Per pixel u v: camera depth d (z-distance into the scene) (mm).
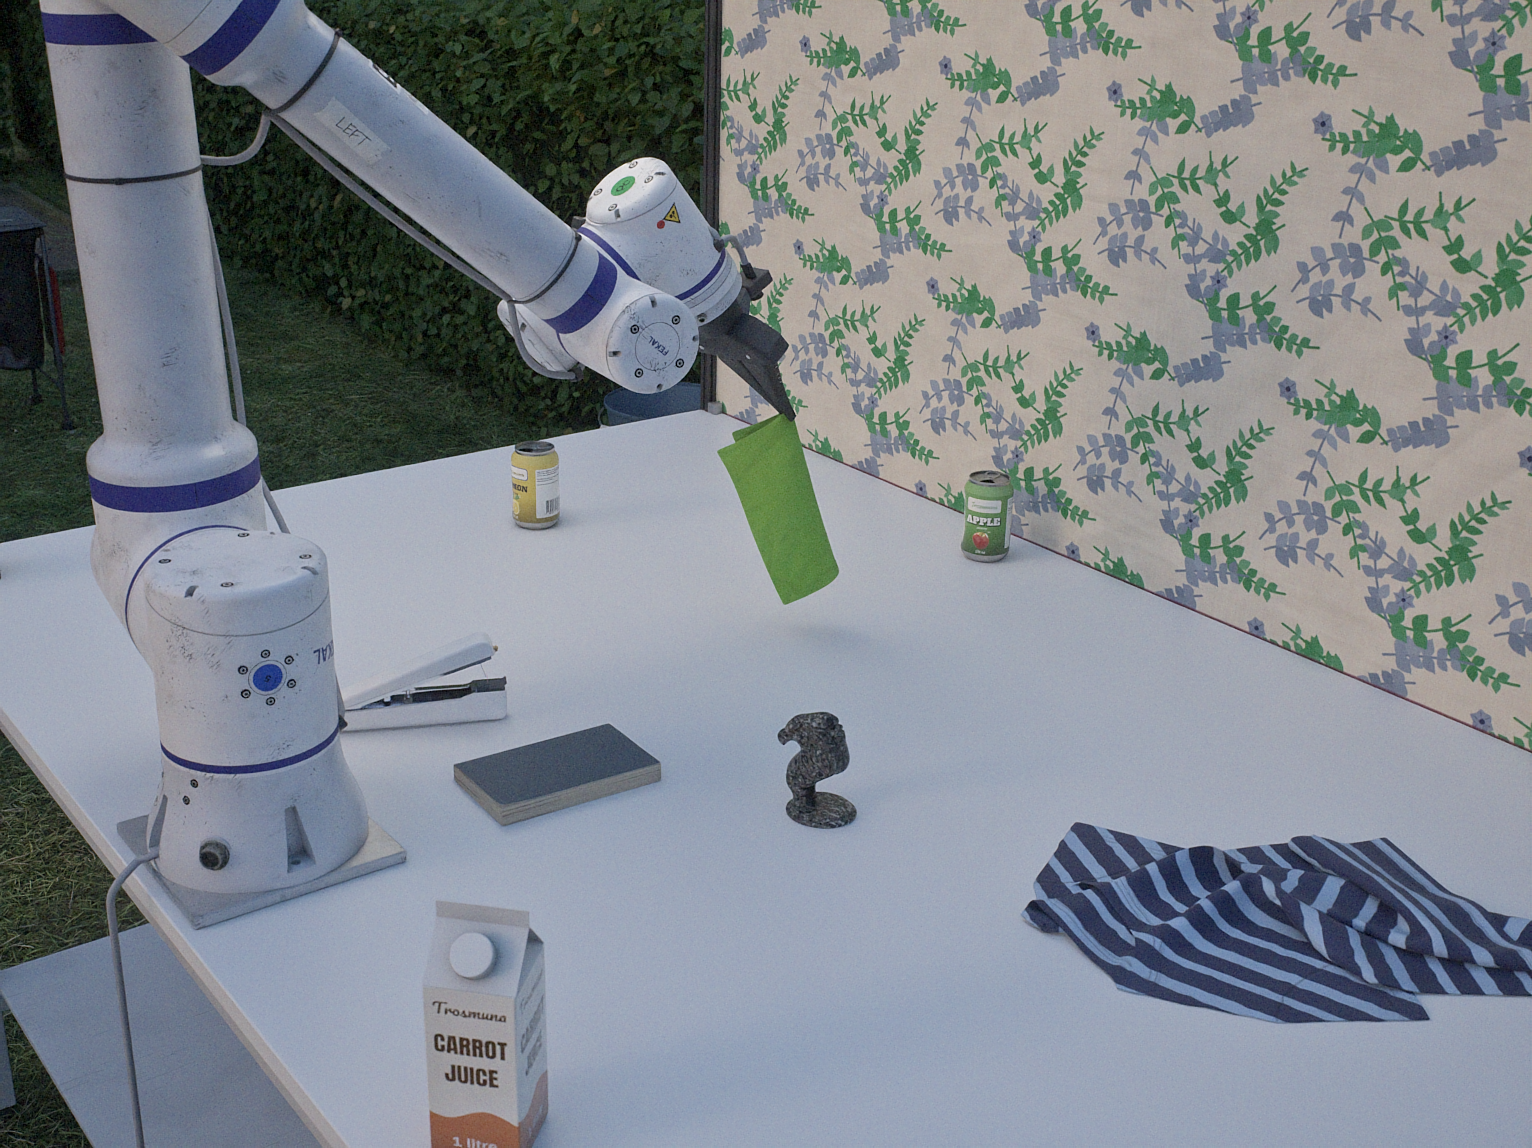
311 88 1516
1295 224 2066
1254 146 2089
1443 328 1942
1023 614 2281
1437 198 1917
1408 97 1920
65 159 1599
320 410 5916
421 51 5612
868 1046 1450
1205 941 1595
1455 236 1909
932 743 1945
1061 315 2386
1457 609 1997
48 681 2033
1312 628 2161
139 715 1960
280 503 2593
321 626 1608
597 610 2259
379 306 6427
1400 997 1527
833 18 2631
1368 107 1961
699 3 4704
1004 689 2075
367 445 5572
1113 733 1978
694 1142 1337
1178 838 1769
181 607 1541
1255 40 2059
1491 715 1990
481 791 1785
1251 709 2042
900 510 2629
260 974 1520
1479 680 1993
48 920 3124
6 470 5305
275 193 6854
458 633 2183
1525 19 1800
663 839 1743
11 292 5485
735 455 2127
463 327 5729
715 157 2918
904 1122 1364
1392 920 1627
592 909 1625
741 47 2818
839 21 2622
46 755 1870
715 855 1718
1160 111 2188
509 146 5406
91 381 6157
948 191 2511
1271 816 1815
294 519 2534
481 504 2610
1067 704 2042
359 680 2055
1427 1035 1482
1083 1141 1349
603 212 1861
